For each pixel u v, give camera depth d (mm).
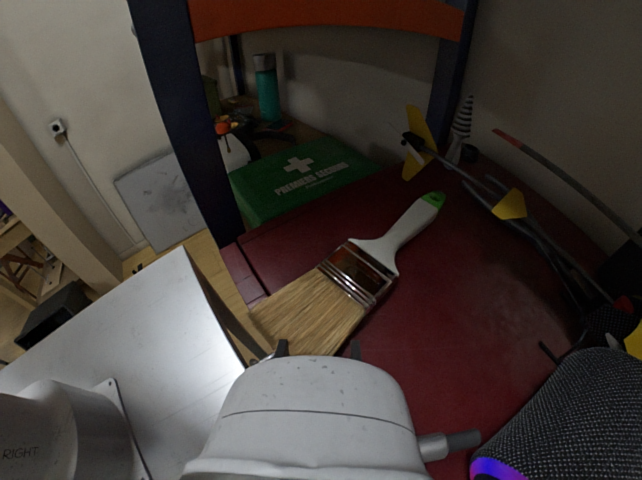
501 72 231
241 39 803
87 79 646
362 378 76
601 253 193
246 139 529
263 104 704
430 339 154
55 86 552
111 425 133
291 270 193
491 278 183
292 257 201
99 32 544
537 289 171
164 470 135
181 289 267
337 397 66
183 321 241
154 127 1066
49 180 727
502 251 201
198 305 254
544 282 175
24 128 539
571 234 215
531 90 209
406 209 236
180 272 282
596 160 174
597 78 128
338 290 166
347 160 443
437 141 356
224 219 220
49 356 183
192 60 112
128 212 1265
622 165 146
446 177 274
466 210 237
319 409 61
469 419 115
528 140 253
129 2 64
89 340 210
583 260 188
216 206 205
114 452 116
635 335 71
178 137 143
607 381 57
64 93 603
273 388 70
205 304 255
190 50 107
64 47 479
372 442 51
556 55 154
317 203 242
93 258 1034
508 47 199
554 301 161
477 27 214
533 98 213
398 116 447
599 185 183
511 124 264
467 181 271
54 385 111
